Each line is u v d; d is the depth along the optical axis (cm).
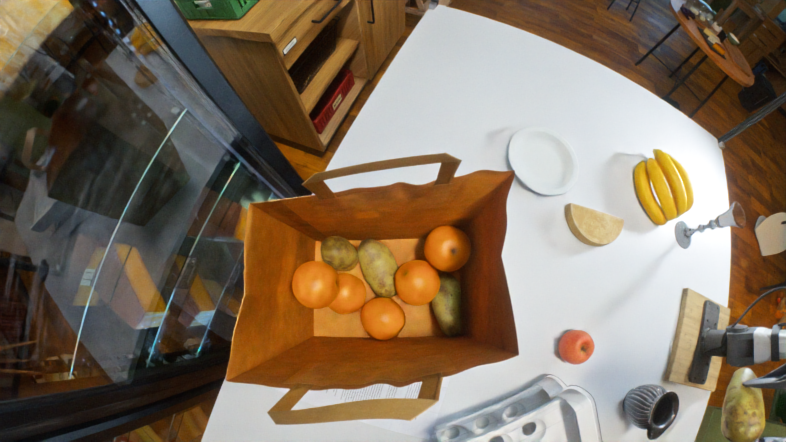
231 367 21.4
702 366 35.4
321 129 144.6
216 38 80.8
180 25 24.4
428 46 66.0
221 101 37.0
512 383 41.7
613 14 206.4
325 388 20.5
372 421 40.6
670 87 174.2
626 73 176.9
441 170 23.5
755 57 156.5
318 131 144.7
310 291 35.4
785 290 106.9
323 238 48.3
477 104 59.6
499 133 57.0
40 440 13.4
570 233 49.7
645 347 41.2
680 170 44.6
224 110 38.4
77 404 20.4
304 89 121.6
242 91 114.0
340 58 127.9
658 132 57.1
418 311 46.5
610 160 54.5
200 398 54.0
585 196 52.0
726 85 182.1
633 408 33.6
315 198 26.3
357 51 139.8
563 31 191.3
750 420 9.4
